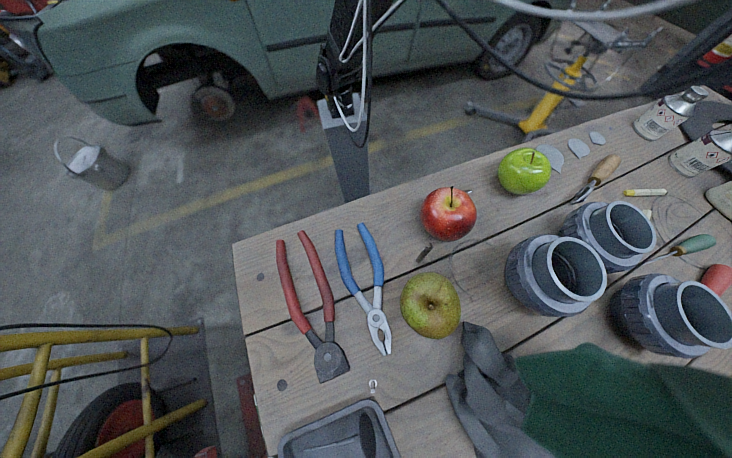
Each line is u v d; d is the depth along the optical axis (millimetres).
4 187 1511
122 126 1766
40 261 1207
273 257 310
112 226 1313
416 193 352
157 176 1486
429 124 1634
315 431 220
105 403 655
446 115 1676
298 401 235
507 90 1820
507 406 197
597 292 199
